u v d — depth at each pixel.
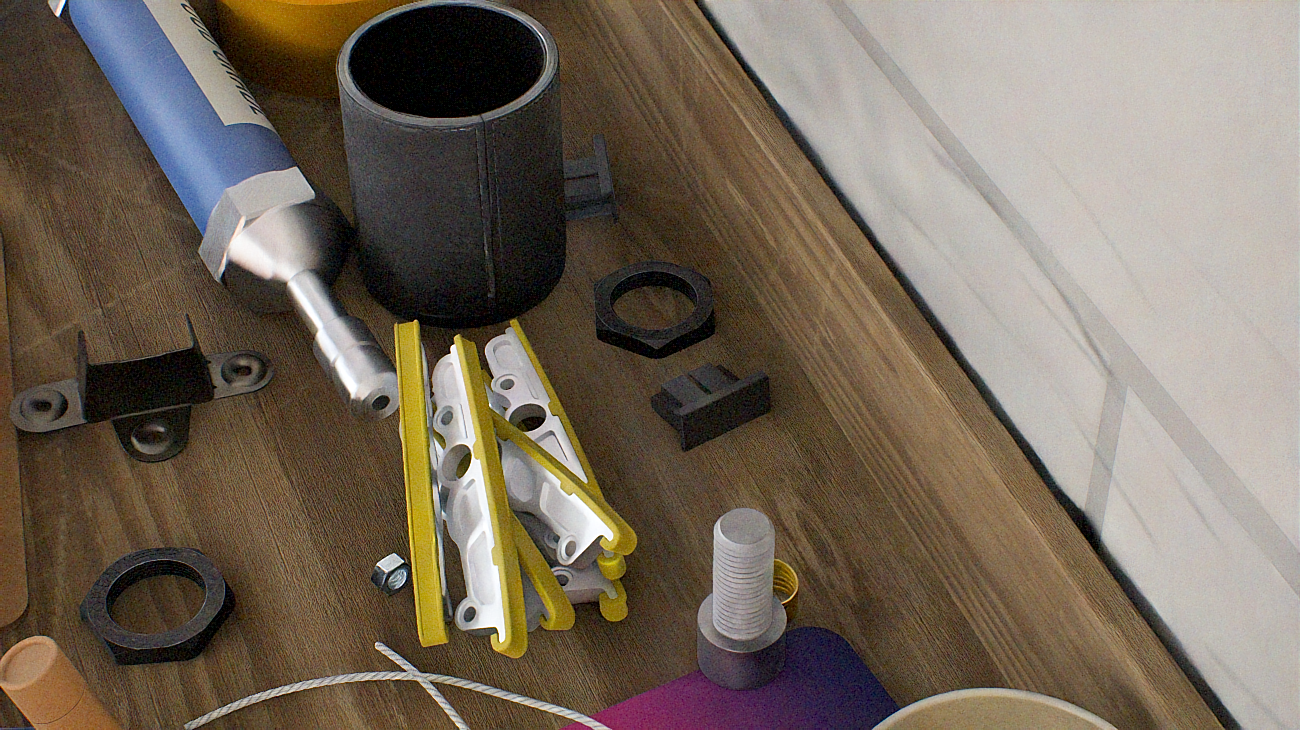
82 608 0.831
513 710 0.806
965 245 0.795
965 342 0.816
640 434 0.903
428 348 0.939
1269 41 0.590
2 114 1.053
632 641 0.828
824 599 0.841
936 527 0.836
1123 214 0.685
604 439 0.901
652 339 0.930
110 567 0.844
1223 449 0.667
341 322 0.894
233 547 0.861
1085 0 0.673
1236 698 0.698
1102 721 0.705
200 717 0.801
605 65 1.070
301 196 0.926
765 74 0.932
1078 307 0.732
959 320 0.816
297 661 0.822
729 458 0.893
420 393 0.857
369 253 0.941
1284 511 0.644
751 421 0.907
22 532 0.863
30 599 0.844
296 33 1.037
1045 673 0.778
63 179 1.019
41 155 1.031
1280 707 0.675
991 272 0.781
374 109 0.885
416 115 0.882
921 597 0.842
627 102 1.053
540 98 0.893
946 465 0.812
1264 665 0.677
